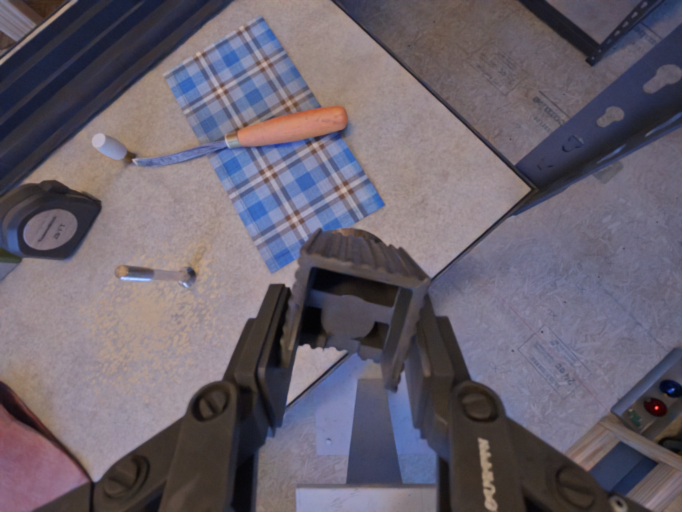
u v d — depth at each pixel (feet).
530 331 3.629
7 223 0.890
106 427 1.020
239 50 1.171
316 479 3.601
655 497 2.449
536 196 0.952
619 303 3.586
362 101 1.106
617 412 3.326
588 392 3.482
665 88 0.543
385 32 4.352
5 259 1.076
